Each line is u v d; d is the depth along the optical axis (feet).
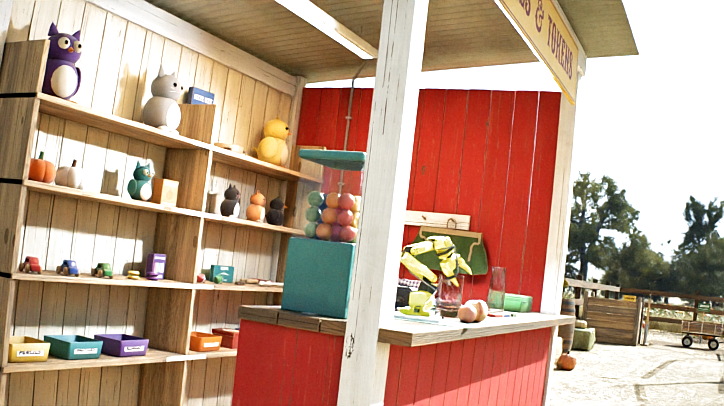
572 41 11.943
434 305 9.819
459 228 14.064
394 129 6.330
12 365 8.714
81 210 10.738
